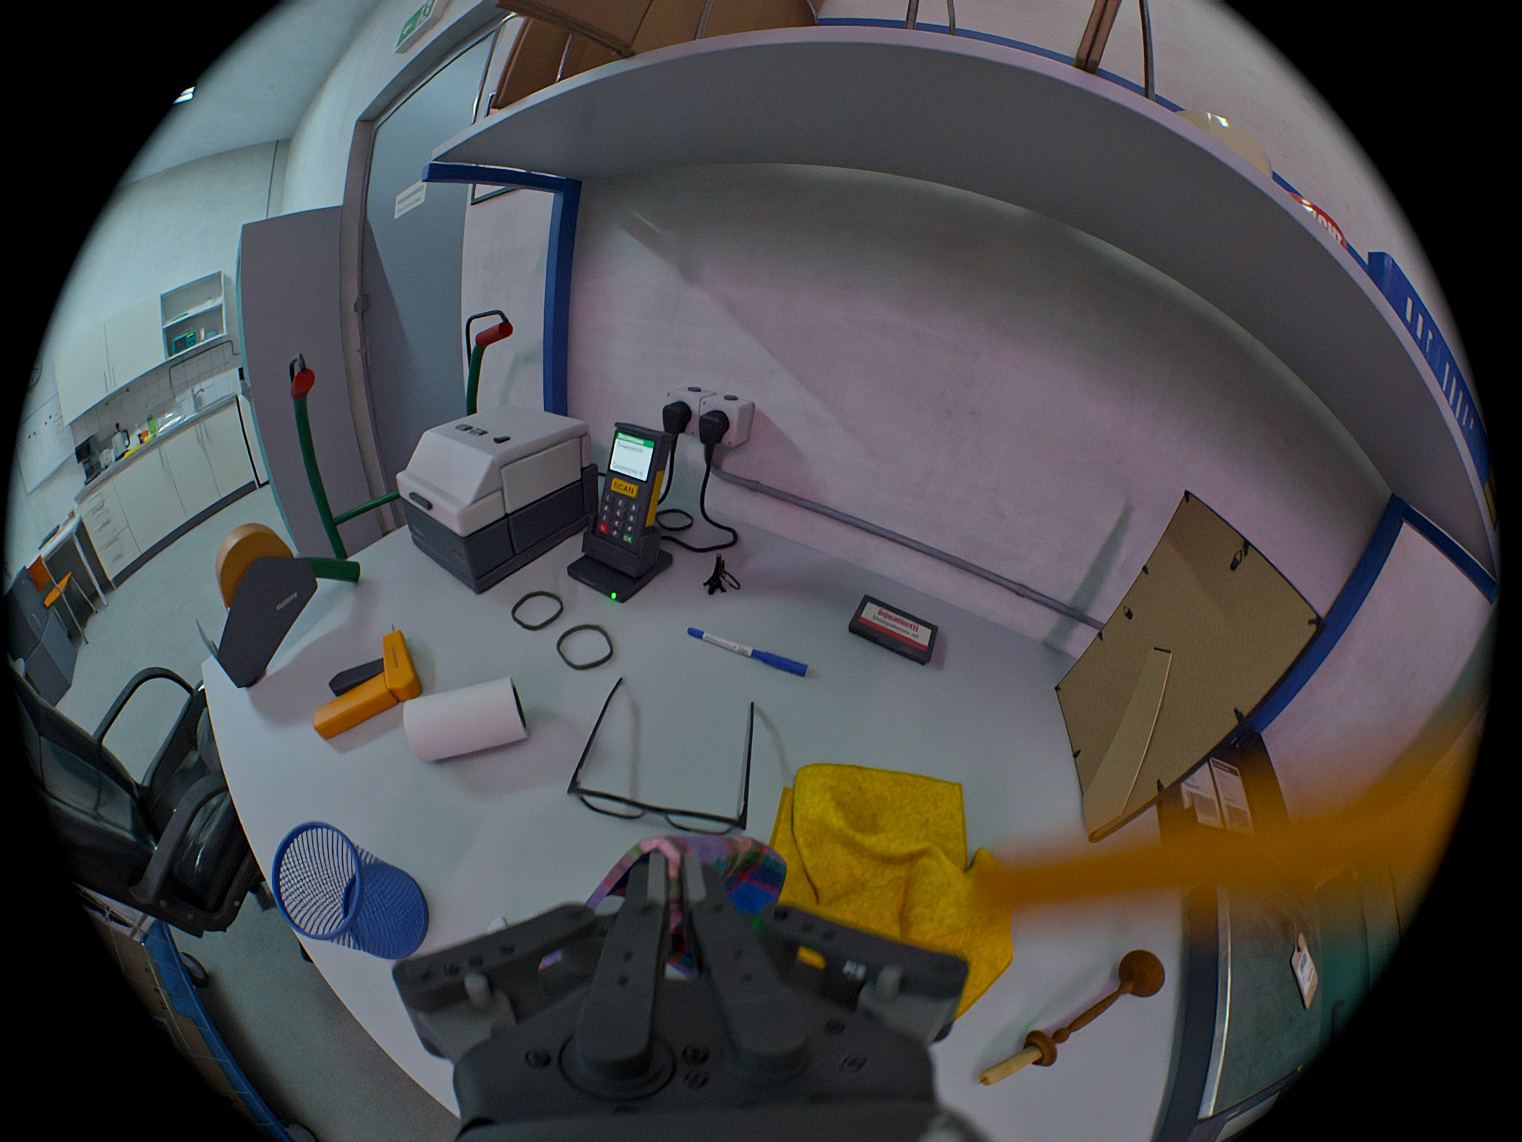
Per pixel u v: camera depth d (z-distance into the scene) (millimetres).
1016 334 401
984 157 224
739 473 681
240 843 261
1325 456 192
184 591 960
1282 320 130
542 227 568
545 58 169
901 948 70
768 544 666
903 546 620
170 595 876
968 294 403
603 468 806
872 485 594
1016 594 569
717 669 448
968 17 142
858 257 435
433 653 382
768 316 527
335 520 520
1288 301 100
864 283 451
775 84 185
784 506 677
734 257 496
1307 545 258
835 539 666
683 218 485
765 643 491
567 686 393
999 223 333
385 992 117
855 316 480
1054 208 263
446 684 357
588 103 211
